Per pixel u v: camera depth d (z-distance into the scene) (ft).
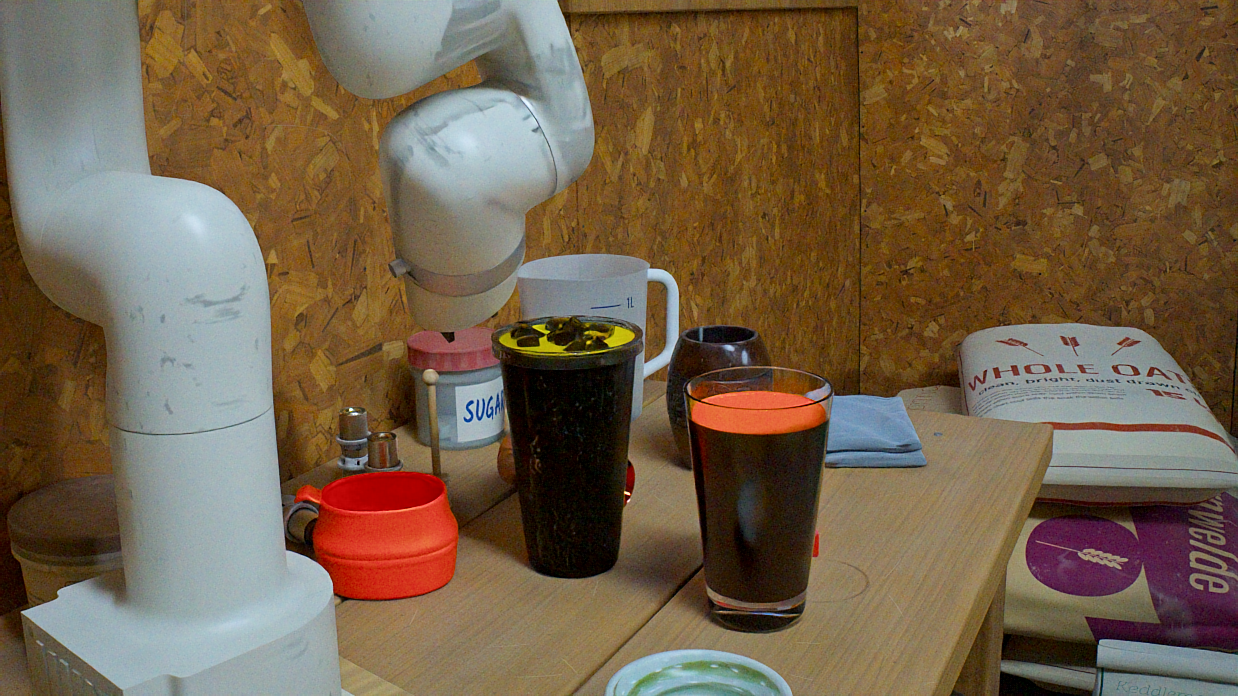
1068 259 7.290
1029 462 3.075
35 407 2.635
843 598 2.426
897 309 7.960
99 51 2.081
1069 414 5.332
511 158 2.104
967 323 7.702
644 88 5.150
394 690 2.076
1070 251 7.278
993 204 7.516
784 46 6.646
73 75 2.054
